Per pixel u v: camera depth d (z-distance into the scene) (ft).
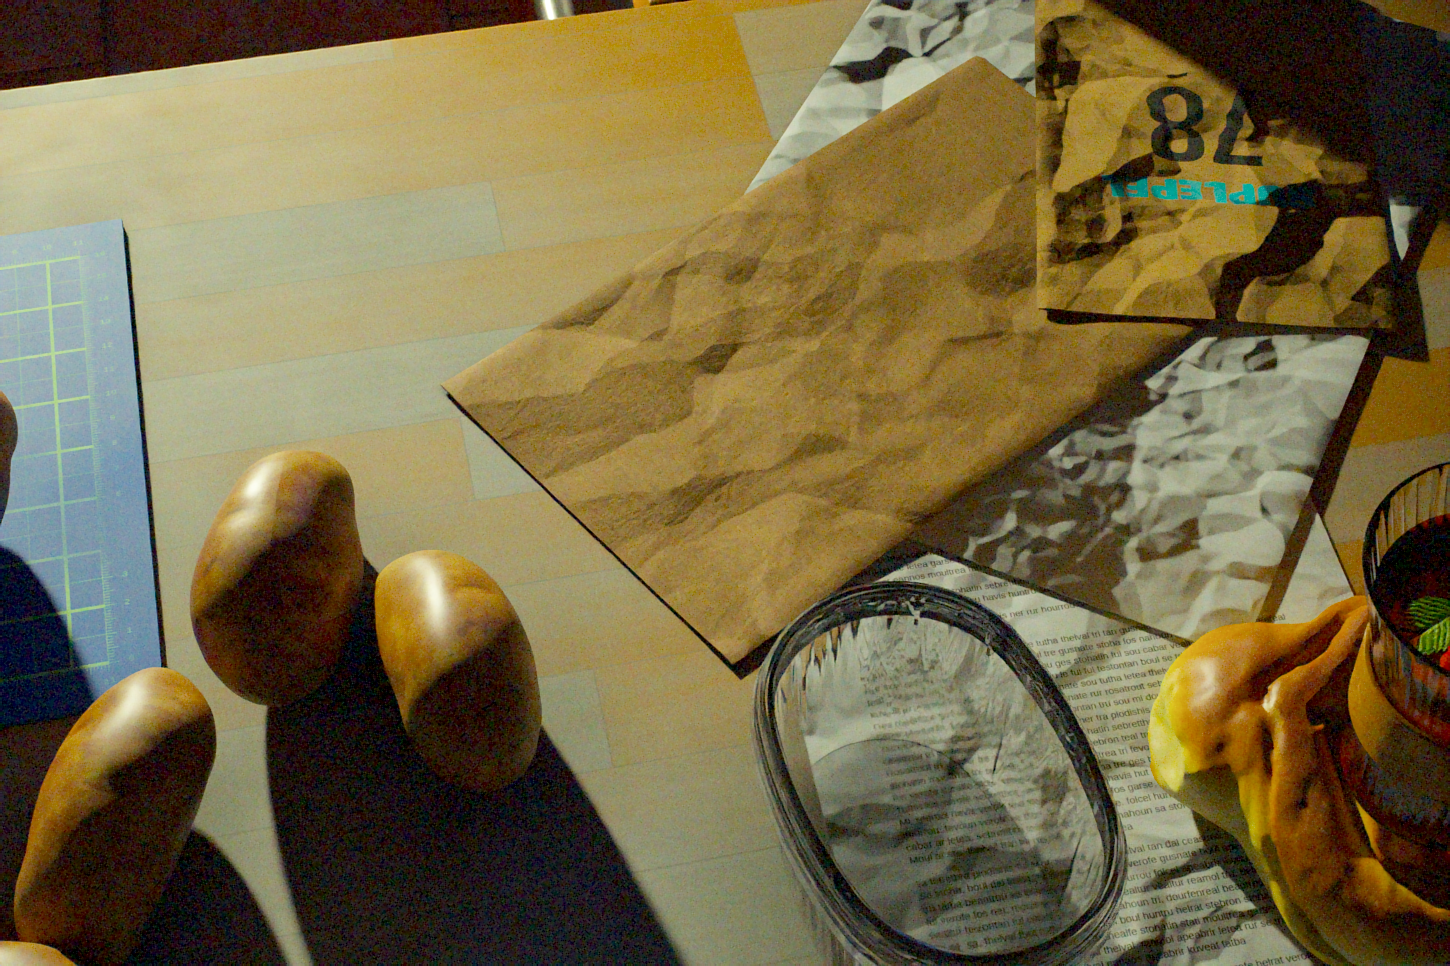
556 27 3.592
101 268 3.264
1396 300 3.267
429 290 3.259
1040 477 3.061
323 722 2.829
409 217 3.344
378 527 3.008
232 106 3.478
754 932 2.665
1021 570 2.970
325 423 3.112
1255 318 3.227
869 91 3.505
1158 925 2.673
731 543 2.992
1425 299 3.269
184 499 3.032
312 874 2.704
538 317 3.230
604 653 2.894
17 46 8.059
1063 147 3.423
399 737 2.817
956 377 3.162
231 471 3.061
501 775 2.640
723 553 2.983
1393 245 3.320
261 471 2.859
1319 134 3.454
